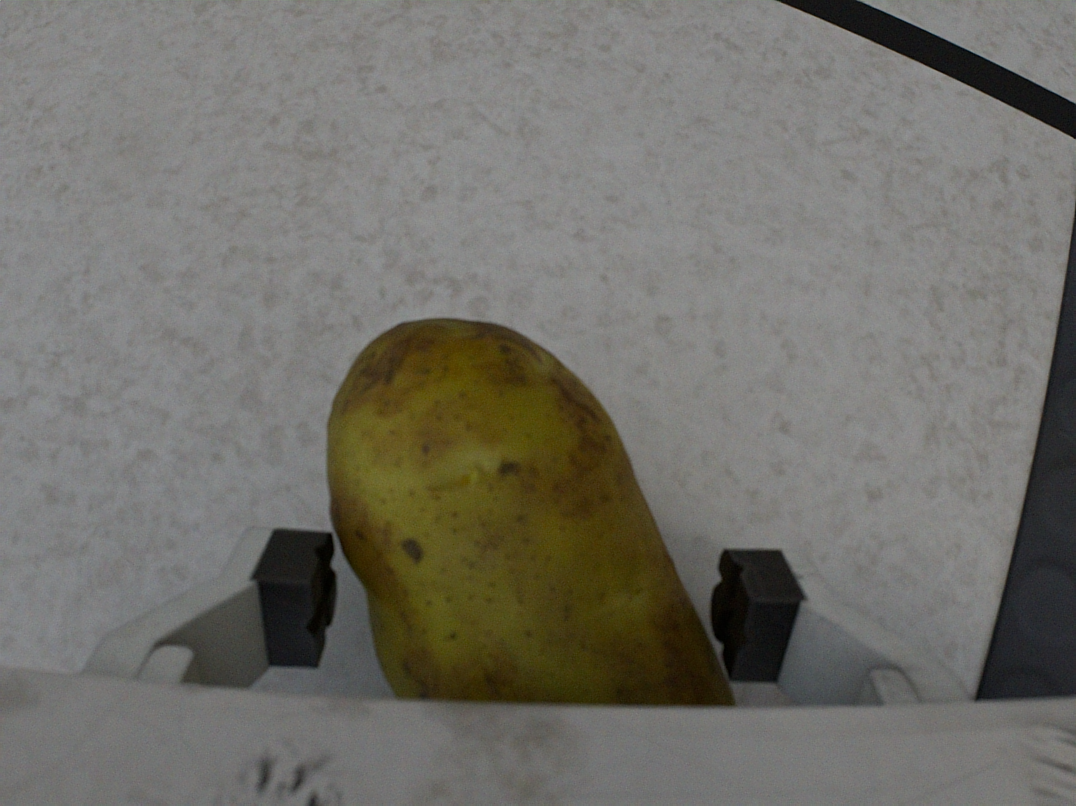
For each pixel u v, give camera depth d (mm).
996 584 168
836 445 177
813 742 81
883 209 201
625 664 117
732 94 211
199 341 177
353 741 77
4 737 72
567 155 200
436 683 116
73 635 153
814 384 182
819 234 197
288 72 205
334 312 181
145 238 185
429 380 126
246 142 196
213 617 108
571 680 114
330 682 153
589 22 217
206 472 166
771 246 195
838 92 215
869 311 190
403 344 133
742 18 222
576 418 131
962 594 167
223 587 112
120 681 83
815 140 208
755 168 203
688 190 199
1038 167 211
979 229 201
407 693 121
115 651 96
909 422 180
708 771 77
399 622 120
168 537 161
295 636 120
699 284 189
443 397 124
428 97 204
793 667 122
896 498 174
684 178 200
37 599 154
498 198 194
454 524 118
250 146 196
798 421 179
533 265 188
